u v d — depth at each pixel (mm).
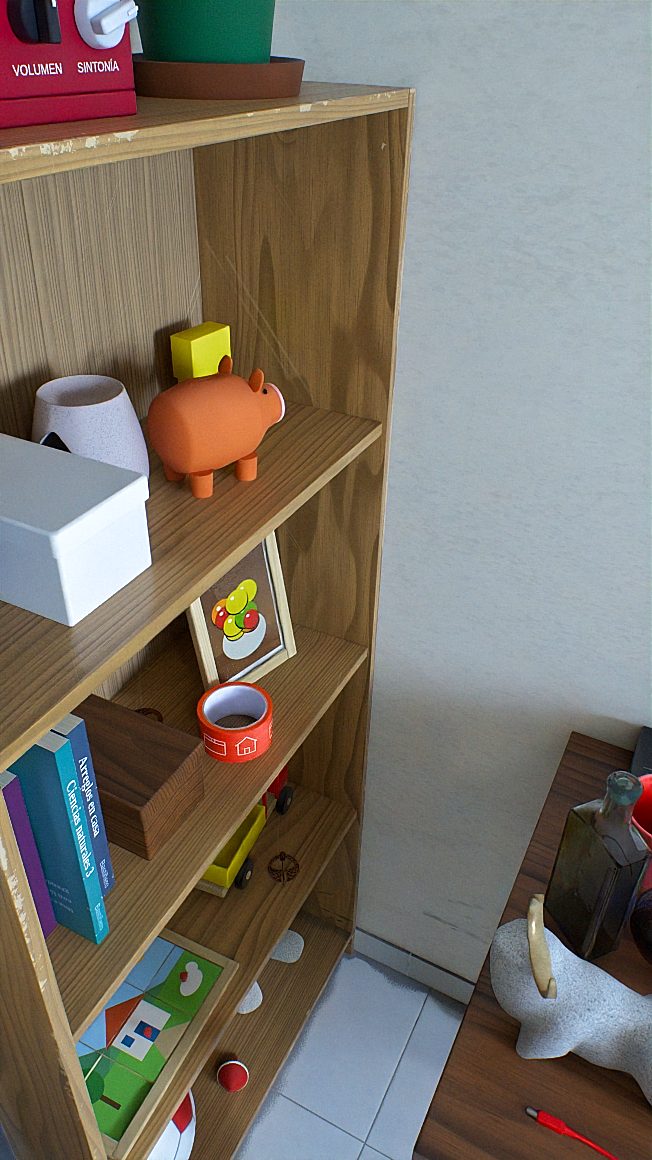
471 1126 734
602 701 1104
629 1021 710
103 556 684
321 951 1587
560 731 1162
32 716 589
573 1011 720
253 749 1028
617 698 1091
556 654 1101
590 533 993
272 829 1384
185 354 969
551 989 673
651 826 985
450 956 1545
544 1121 731
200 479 841
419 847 1430
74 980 797
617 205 808
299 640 1234
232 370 1091
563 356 904
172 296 1005
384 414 1018
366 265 934
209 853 920
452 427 1008
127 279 925
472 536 1071
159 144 526
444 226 894
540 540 1028
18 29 473
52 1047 731
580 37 755
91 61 527
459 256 903
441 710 1247
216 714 1084
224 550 774
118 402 771
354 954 1665
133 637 665
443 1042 1526
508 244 873
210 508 839
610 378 893
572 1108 748
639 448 915
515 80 796
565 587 1045
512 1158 715
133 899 870
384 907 1565
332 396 1040
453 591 1128
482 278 903
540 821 1014
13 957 665
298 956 1542
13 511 646
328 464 926
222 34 674
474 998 830
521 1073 772
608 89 765
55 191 800
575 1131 727
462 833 1361
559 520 1003
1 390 808
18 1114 898
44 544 628
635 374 879
